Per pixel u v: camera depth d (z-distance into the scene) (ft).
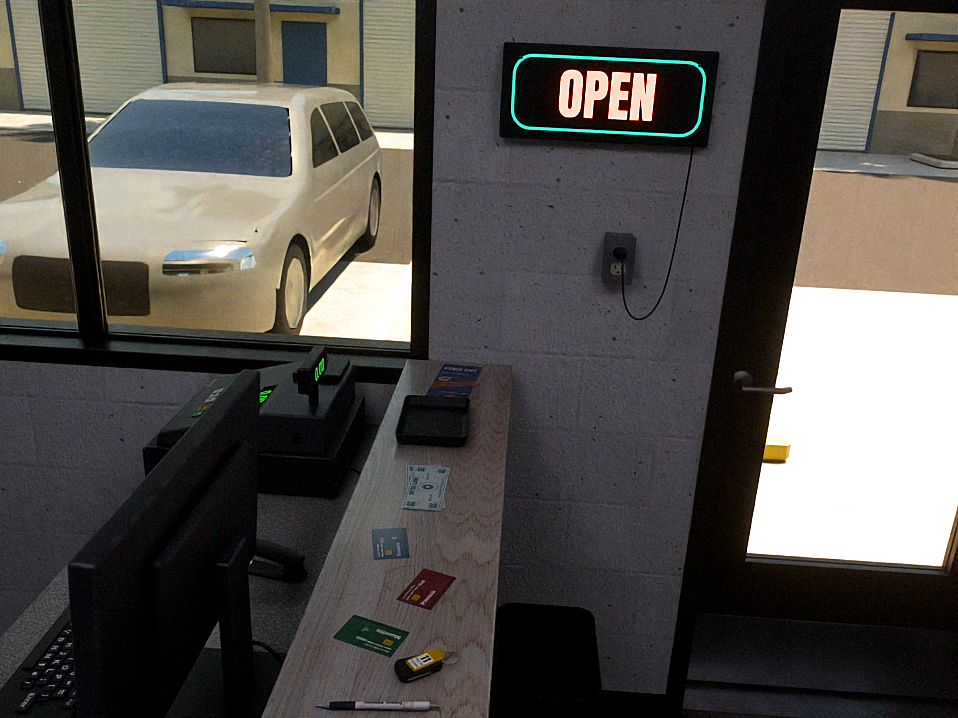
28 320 7.726
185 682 4.111
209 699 4.013
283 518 5.642
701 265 6.588
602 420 7.076
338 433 6.166
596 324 6.796
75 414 7.331
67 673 4.123
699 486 7.189
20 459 7.513
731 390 6.881
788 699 8.458
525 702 6.626
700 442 7.094
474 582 4.061
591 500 7.336
